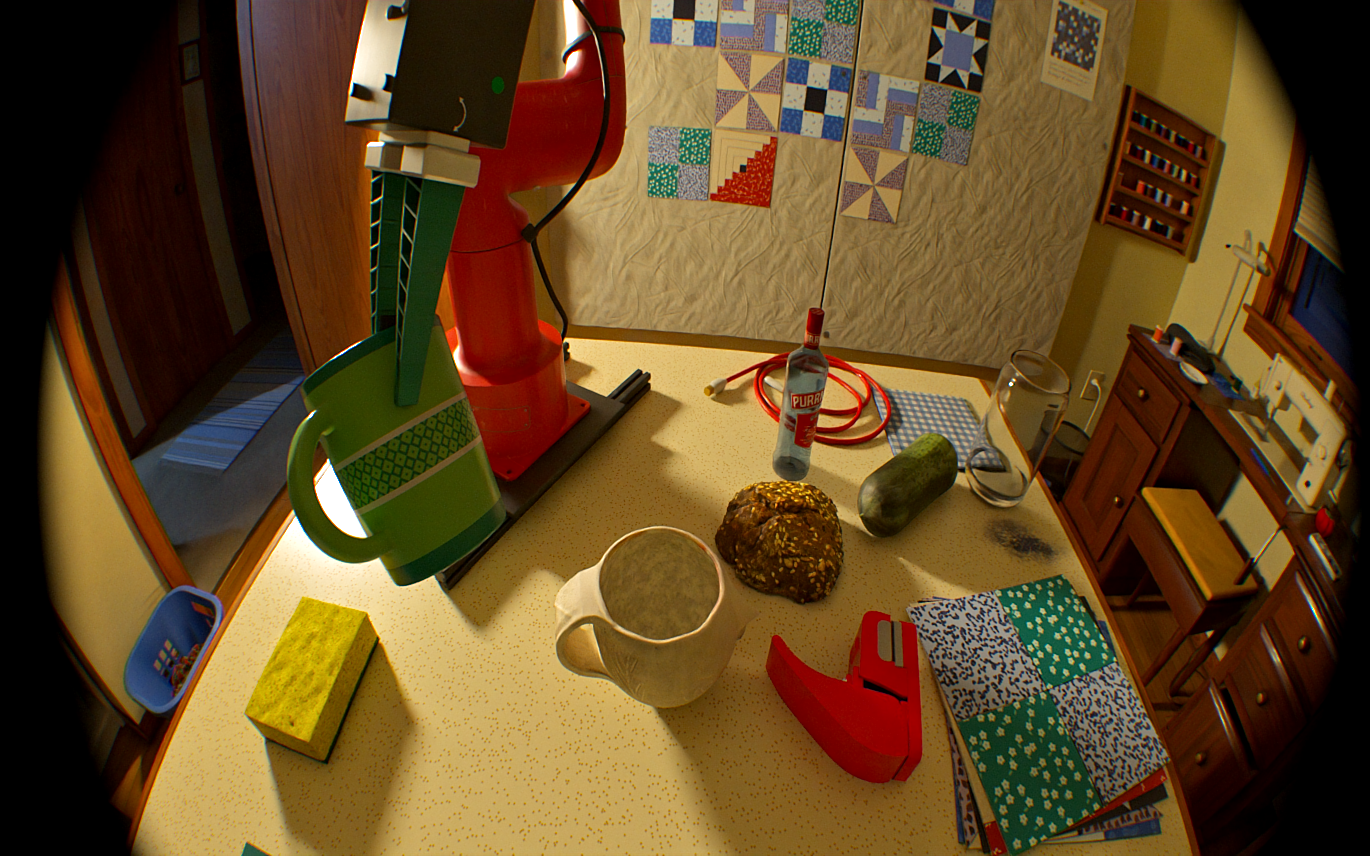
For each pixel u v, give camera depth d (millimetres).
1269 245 1065
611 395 589
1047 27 1167
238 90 2969
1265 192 1043
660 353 705
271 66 1199
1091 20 1120
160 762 246
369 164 214
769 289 1712
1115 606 1549
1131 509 1323
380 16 171
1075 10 1117
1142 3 1063
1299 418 981
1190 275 1502
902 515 459
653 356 699
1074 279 1586
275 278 3304
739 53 1327
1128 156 1315
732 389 651
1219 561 1053
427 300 218
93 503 798
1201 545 1098
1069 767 308
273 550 416
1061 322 1720
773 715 354
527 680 361
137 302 1697
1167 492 1259
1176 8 1027
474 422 285
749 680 373
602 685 363
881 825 298
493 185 378
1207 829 837
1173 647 1096
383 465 237
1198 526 1154
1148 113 1254
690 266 1685
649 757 328
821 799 311
